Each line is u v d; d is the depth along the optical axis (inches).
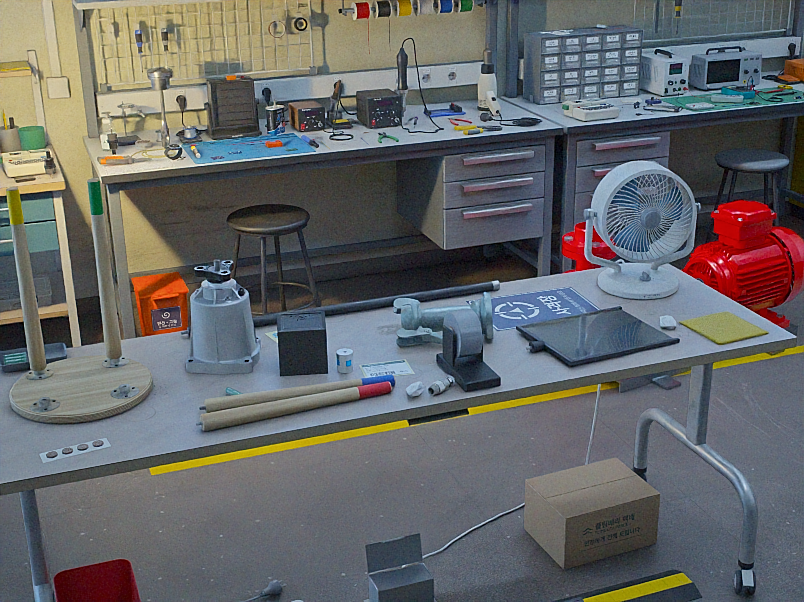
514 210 180.98
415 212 190.83
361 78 188.57
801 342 174.31
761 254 171.02
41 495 136.50
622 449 144.54
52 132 177.84
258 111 188.09
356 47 190.14
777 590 116.87
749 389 159.71
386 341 106.81
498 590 117.67
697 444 120.79
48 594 98.36
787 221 229.54
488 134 175.54
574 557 120.87
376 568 115.11
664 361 101.69
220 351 100.37
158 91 177.83
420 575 114.66
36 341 97.51
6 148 171.31
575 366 101.03
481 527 128.57
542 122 182.49
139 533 128.57
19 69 165.68
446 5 184.95
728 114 189.14
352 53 190.26
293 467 141.71
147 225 188.18
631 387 160.23
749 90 196.40
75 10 170.28
